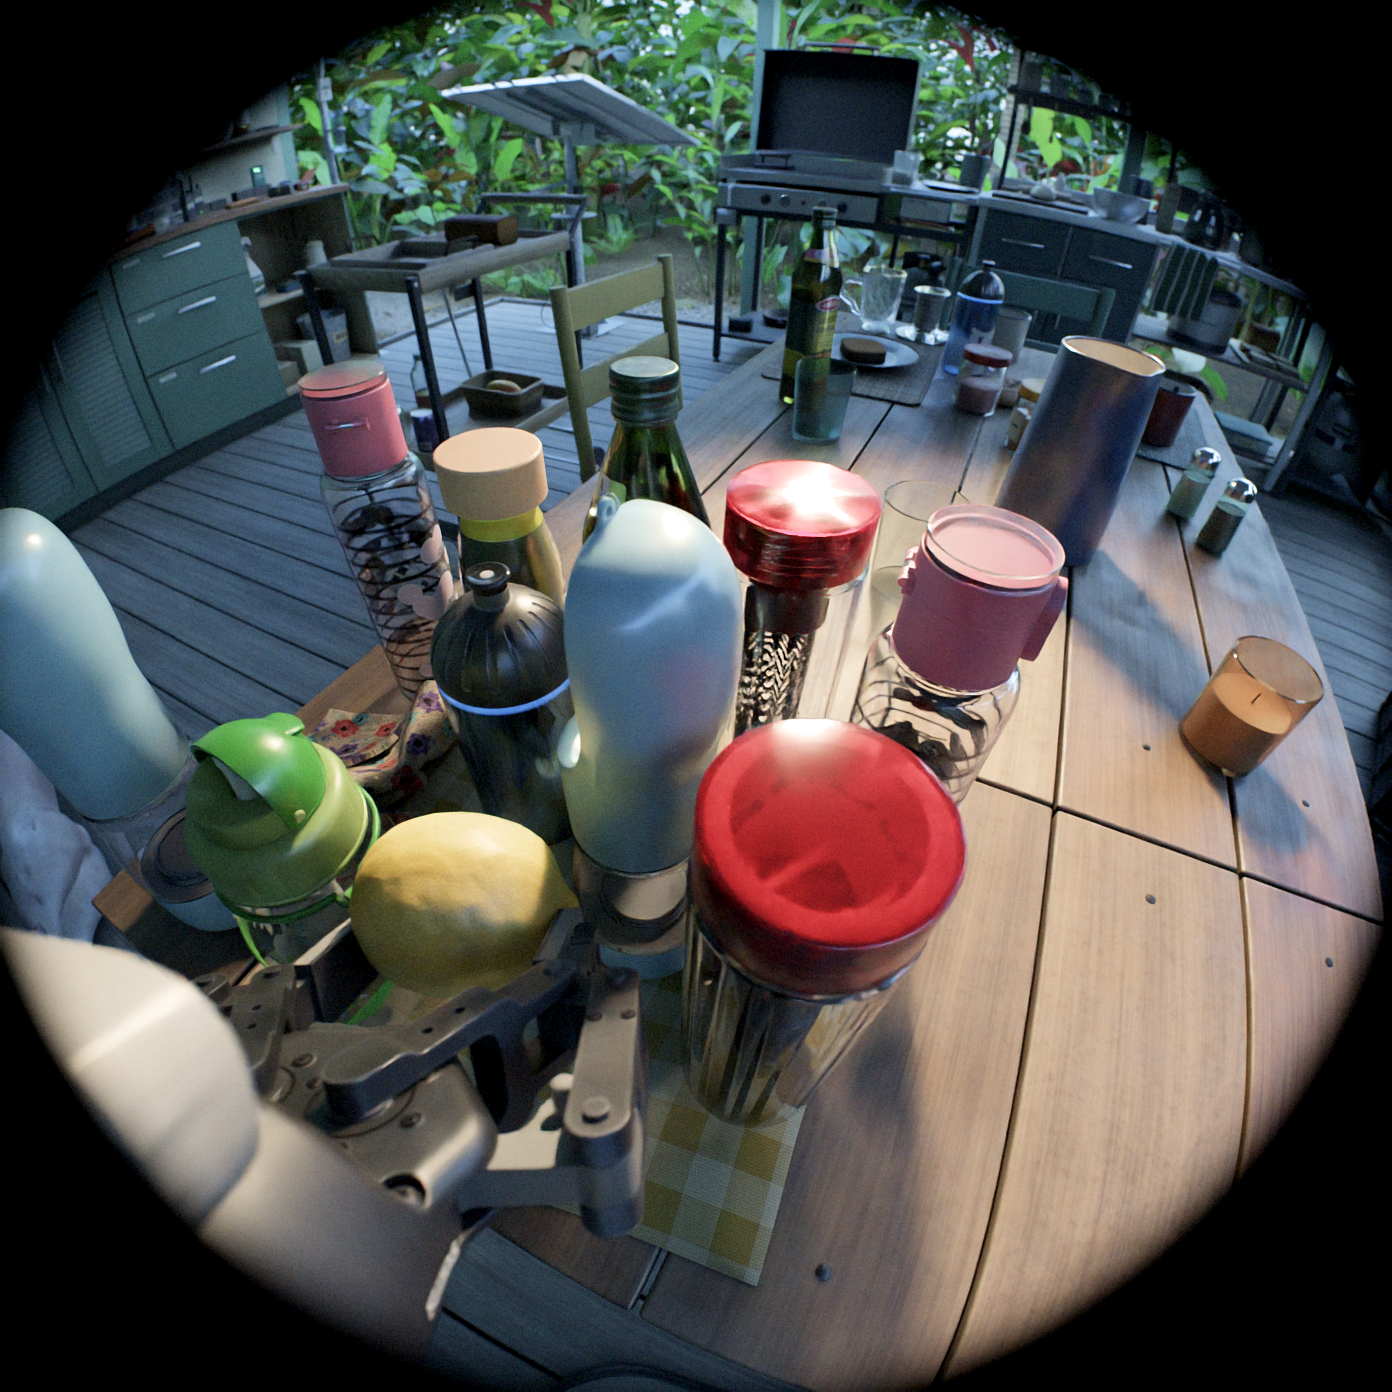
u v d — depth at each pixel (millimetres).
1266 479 2473
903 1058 311
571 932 193
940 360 1114
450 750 446
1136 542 680
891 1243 253
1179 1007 324
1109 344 569
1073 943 354
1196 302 2143
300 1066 127
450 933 181
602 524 179
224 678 1539
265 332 2478
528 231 1724
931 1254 249
